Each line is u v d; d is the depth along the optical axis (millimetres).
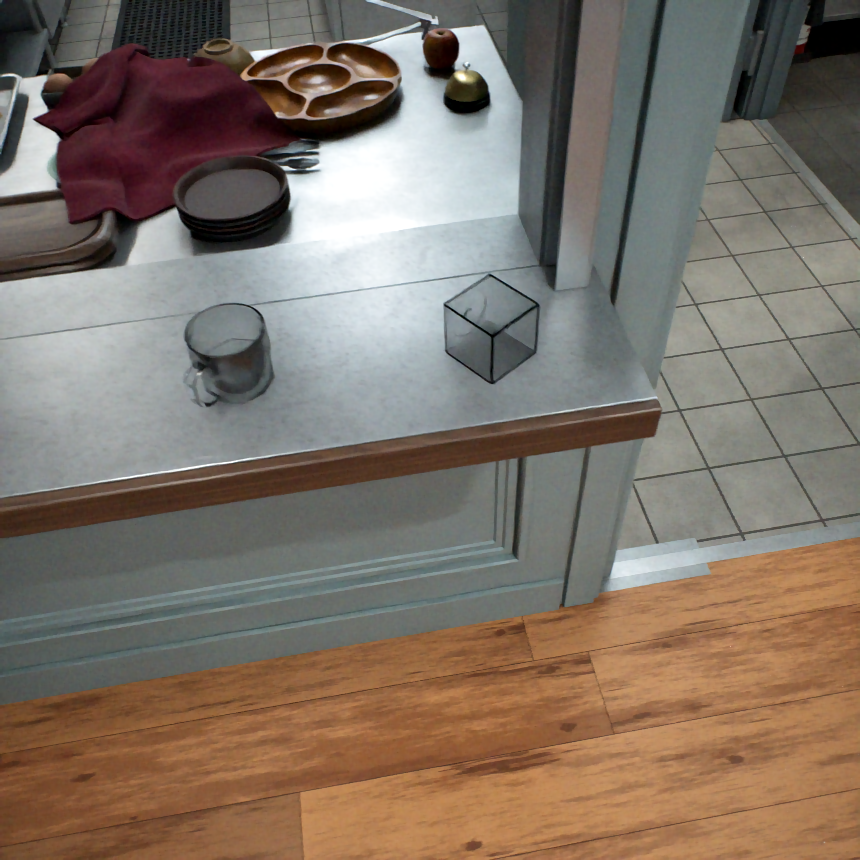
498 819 1525
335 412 927
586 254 1012
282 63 1585
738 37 940
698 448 2085
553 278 1067
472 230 1142
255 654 1727
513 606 1756
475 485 1431
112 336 1028
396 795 1560
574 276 1035
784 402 2176
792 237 2641
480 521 1517
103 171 1316
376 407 929
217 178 1285
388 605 1693
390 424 911
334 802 1557
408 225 1242
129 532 1370
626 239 1065
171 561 1451
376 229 1239
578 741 1613
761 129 3081
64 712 1696
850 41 3521
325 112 1460
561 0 834
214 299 1067
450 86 1454
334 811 1546
